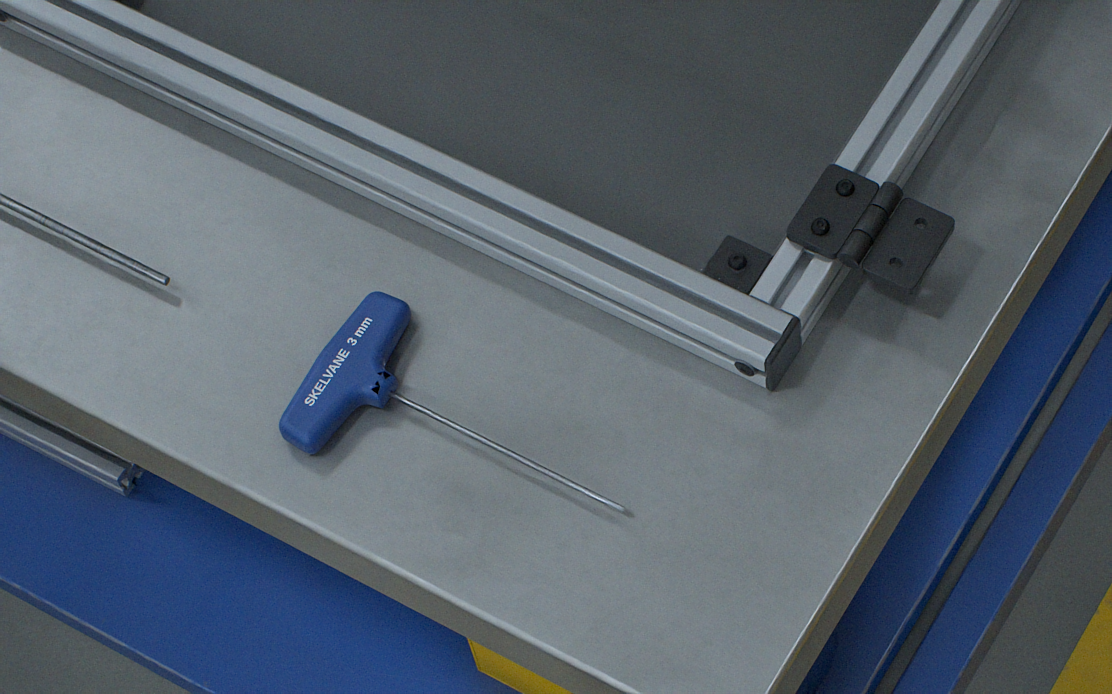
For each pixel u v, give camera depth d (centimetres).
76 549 205.4
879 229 135.6
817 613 131.7
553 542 134.0
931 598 223.3
